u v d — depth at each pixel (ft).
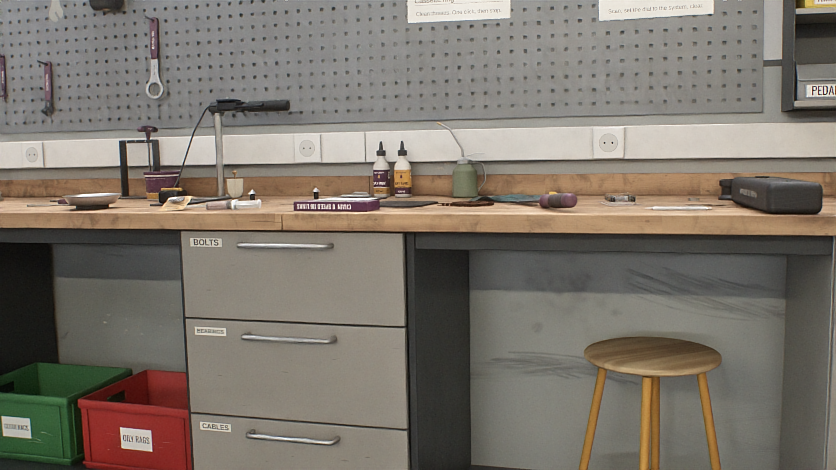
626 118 7.515
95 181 9.005
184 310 6.721
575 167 7.686
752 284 7.380
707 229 5.429
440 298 6.925
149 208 7.024
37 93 9.108
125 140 8.465
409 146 7.906
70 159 8.939
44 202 8.201
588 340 7.830
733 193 6.232
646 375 5.921
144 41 8.678
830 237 5.396
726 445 7.594
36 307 9.081
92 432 7.532
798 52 7.014
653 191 7.454
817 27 6.951
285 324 6.415
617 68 7.437
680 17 7.294
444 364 7.085
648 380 6.026
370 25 8.004
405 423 6.239
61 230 6.993
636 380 7.751
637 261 7.629
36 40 9.037
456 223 5.878
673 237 5.666
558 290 7.854
